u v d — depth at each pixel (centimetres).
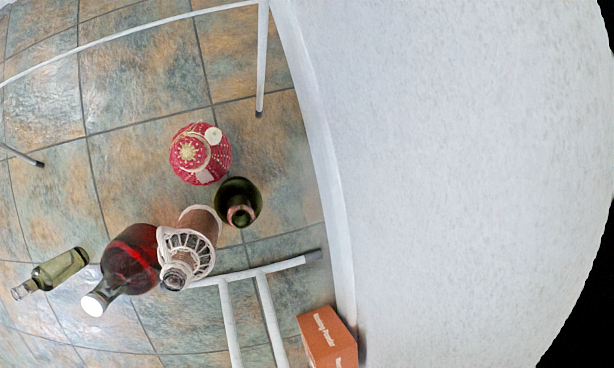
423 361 19.3
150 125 66.0
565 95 5.1
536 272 6.0
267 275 62.2
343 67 41.3
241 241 63.2
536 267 6.3
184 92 66.9
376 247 39.3
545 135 7.7
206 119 66.2
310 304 61.2
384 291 36.1
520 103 10.3
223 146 51.8
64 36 68.7
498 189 13.4
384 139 33.4
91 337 58.7
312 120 59.2
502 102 12.4
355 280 50.1
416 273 26.6
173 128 66.0
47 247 62.0
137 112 66.3
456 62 17.2
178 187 64.5
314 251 61.7
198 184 52.6
